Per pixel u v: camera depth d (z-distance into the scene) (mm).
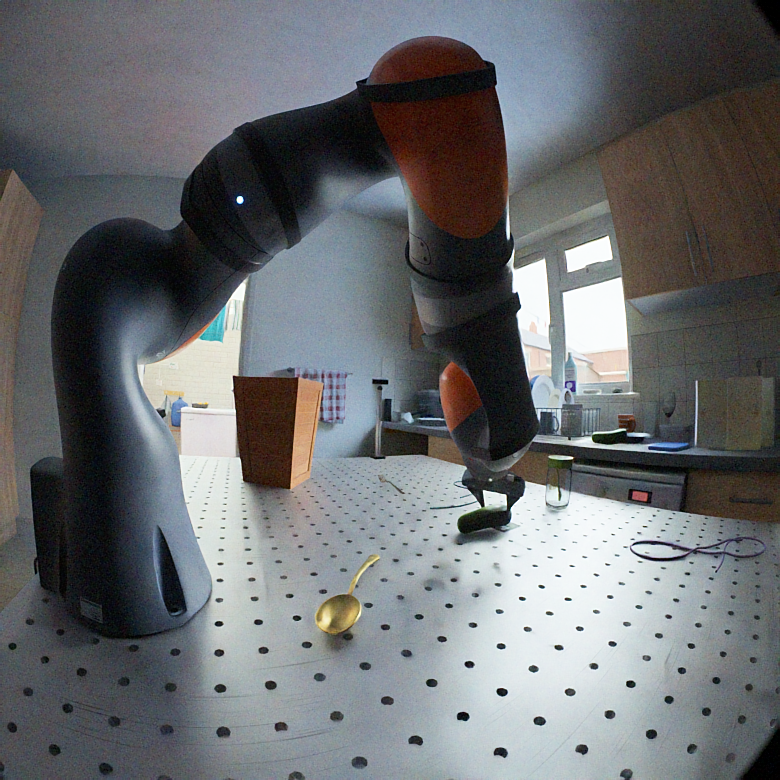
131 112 1098
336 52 1033
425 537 604
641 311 1110
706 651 123
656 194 828
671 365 1024
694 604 204
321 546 545
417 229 295
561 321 1780
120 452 259
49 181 1260
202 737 134
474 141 209
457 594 391
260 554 484
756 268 450
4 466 1021
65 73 604
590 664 204
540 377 1483
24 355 1249
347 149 290
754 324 593
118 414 258
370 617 342
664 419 1047
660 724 87
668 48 466
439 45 177
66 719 74
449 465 1398
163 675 183
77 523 223
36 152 959
